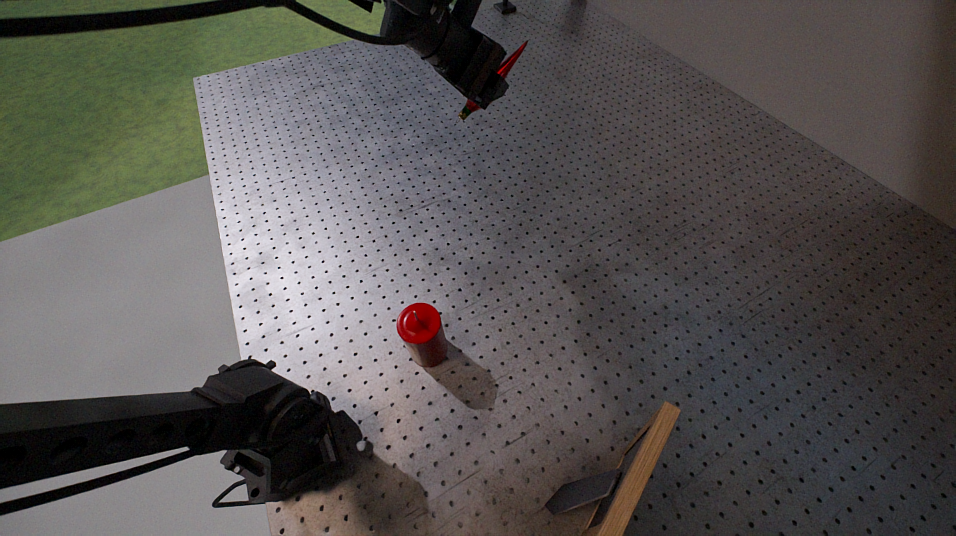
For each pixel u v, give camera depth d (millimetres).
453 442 490
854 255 664
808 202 737
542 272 641
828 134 812
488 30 1141
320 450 425
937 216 711
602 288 623
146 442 247
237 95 940
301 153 815
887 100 707
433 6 369
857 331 581
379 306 603
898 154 724
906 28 649
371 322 587
